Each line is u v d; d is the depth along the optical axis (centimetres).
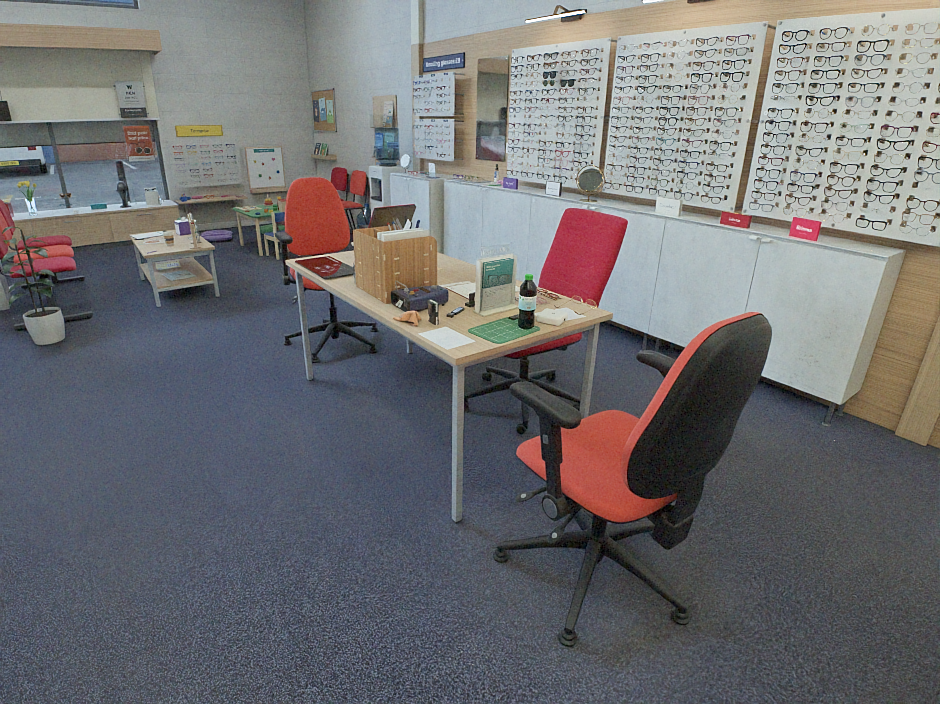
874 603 170.2
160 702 137.5
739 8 285.5
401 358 348.7
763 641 158.1
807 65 256.3
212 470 233.9
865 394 280.1
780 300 278.2
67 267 383.7
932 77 217.9
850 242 262.4
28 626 156.4
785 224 294.4
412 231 219.3
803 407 295.4
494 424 274.9
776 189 283.1
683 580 180.9
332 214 361.3
